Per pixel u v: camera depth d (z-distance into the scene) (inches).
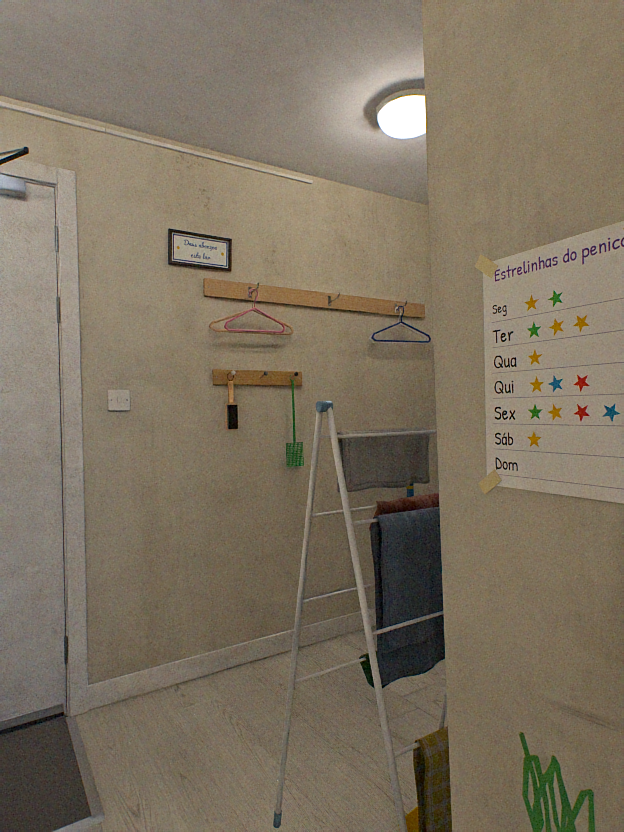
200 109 82.18
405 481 52.13
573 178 23.74
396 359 115.54
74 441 80.48
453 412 30.07
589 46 23.05
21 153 71.34
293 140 92.00
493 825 28.26
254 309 95.44
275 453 99.16
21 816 59.10
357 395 109.65
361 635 105.06
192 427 90.89
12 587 76.32
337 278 107.93
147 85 76.08
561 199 24.25
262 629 96.60
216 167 94.79
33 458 78.22
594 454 23.09
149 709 80.39
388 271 115.14
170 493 88.53
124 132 86.53
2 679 75.36
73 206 81.51
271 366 99.31
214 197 94.40
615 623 22.51
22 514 77.26
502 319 27.06
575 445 23.83
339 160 99.57
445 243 30.37
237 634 94.02
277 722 75.73
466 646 29.59
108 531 83.22
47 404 79.42
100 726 76.34
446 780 42.83
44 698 78.03
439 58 30.54
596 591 23.18
